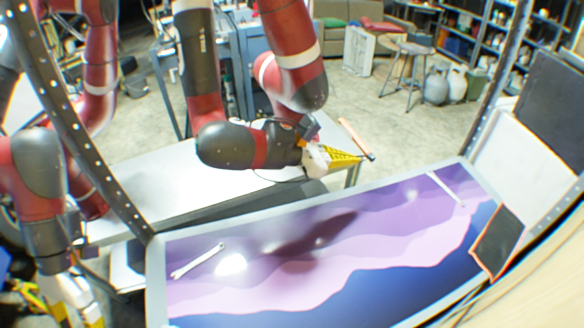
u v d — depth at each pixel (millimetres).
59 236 239
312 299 526
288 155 481
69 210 276
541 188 559
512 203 691
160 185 813
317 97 572
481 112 723
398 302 505
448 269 549
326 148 591
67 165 545
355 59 2875
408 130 1979
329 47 2931
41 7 248
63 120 335
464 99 2408
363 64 2733
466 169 816
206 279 559
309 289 544
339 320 487
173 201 762
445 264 561
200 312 497
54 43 1956
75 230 280
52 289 233
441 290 511
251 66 2962
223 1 2738
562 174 473
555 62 417
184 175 846
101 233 660
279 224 677
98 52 429
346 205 718
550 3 1693
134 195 779
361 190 758
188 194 783
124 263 1001
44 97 278
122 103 2540
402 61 2513
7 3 152
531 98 542
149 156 928
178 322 475
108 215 713
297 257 605
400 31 3017
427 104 2318
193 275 564
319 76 530
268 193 838
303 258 603
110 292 876
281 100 633
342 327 475
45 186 218
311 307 512
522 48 2340
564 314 75
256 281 559
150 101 2492
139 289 938
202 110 506
